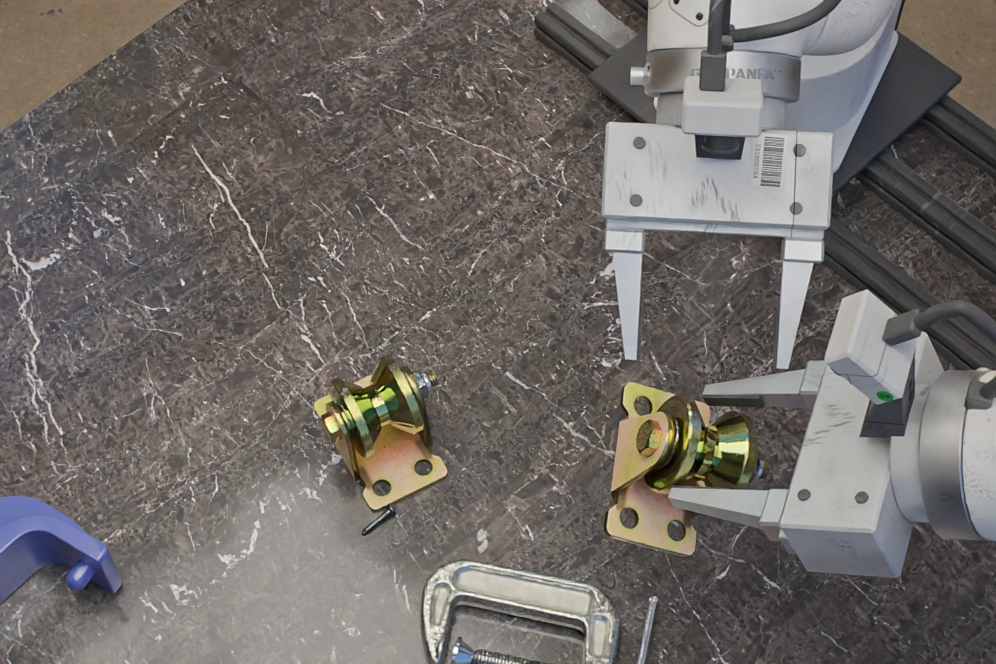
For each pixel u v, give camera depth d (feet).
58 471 3.740
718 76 2.808
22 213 4.050
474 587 3.571
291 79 4.238
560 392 3.838
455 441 3.779
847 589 3.624
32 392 3.830
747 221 3.044
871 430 2.813
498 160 4.129
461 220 4.049
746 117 2.782
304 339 3.897
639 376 3.858
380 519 3.675
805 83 3.842
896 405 2.726
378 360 3.649
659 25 3.043
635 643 3.565
